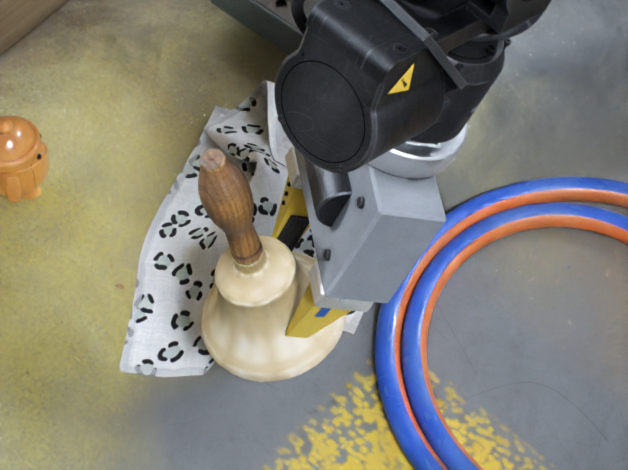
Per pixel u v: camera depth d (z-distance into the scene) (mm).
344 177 911
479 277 1176
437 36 806
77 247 1188
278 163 1185
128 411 1130
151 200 1205
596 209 1182
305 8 1261
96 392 1136
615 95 1246
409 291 1156
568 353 1149
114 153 1224
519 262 1182
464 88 855
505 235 1183
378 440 1120
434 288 1155
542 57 1262
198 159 1218
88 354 1150
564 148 1225
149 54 1264
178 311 1158
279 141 1207
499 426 1124
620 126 1234
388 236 891
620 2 1286
